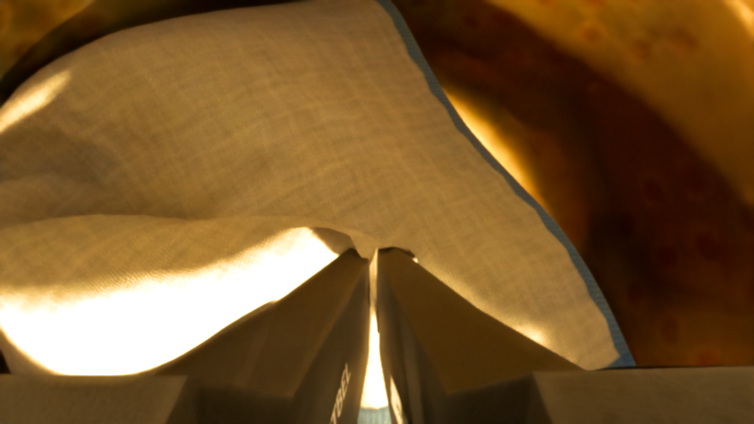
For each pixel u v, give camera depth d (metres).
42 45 0.125
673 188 0.155
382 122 0.149
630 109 0.158
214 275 0.098
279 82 0.137
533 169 0.211
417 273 0.082
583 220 0.203
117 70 0.124
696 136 0.140
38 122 0.120
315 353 0.056
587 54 0.158
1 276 0.105
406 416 0.070
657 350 0.164
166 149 0.128
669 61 0.135
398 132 0.150
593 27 0.147
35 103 0.119
